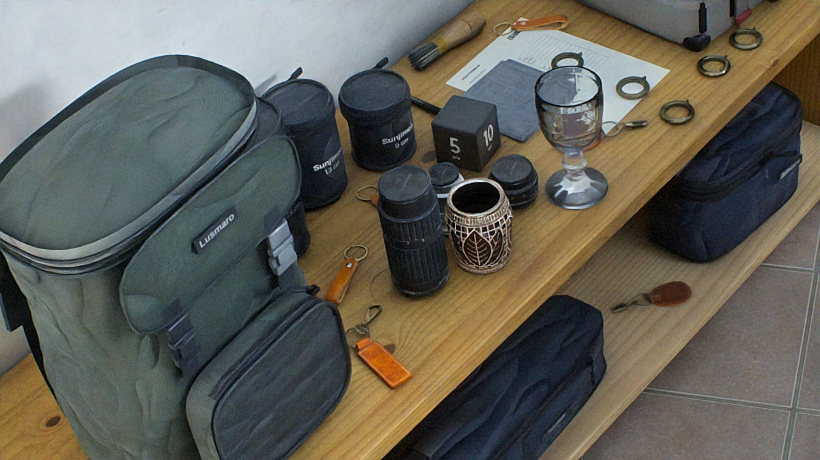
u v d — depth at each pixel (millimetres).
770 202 2445
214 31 1930
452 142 2010
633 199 1955
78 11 1751
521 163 1953
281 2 2001
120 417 1590
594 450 2378
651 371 2281
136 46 1841
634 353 2310
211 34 1928
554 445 2206
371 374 1798
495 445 2085
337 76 2146
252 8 1965
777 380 2427
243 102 1569
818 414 2369
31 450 1782
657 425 2396
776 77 2621
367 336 1843
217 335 1614
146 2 1825
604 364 2282
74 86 1792
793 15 2181
